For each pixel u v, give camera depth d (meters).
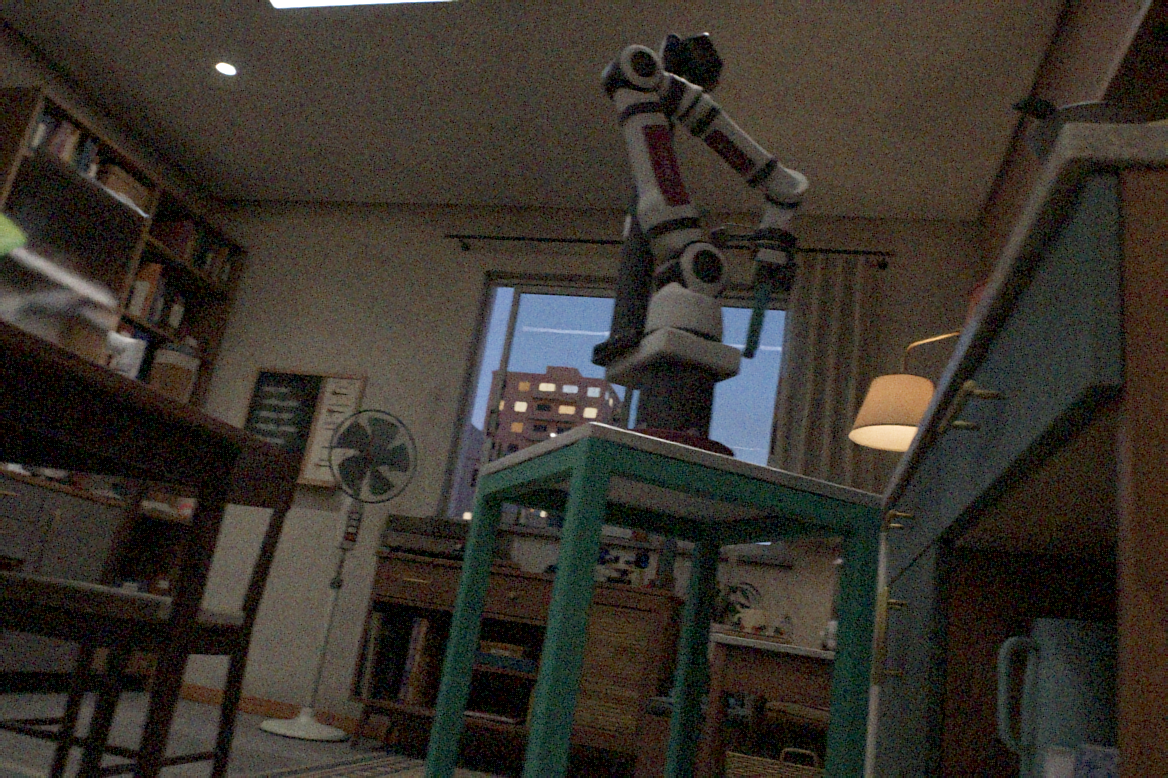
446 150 3.839
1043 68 2.827
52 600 1.383
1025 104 0.930
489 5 2.901
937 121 3.128
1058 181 0.593
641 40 2.957
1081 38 2.391
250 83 3.554
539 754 0.817
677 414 1.113
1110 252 0.550
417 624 3.332
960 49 2.761
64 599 1.379
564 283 4.181
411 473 3.972
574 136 3.583
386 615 3.408
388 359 4.176
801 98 3.124
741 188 3.775
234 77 3.528
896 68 2.894
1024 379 0.703
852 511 1.017
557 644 0.844
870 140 3.300
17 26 3.391
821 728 2.580
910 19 2.671
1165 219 0.547
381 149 3.913
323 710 3.720
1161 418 0.513
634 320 1.256
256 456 1.482
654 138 1.210
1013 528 0.926
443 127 3.664
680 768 1.242
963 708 1.032
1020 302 0.740
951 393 1.032
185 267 4.126
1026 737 0.918
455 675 1.143
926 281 3.732
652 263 1.291
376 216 4.442
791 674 2.217
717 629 3.247
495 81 3.302
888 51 2.823
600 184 3.924
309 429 4.144
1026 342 0.707
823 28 2.769
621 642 3.224
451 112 3.547
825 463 3.439
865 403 2.747
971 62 2.809
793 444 3.596
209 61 3.444
